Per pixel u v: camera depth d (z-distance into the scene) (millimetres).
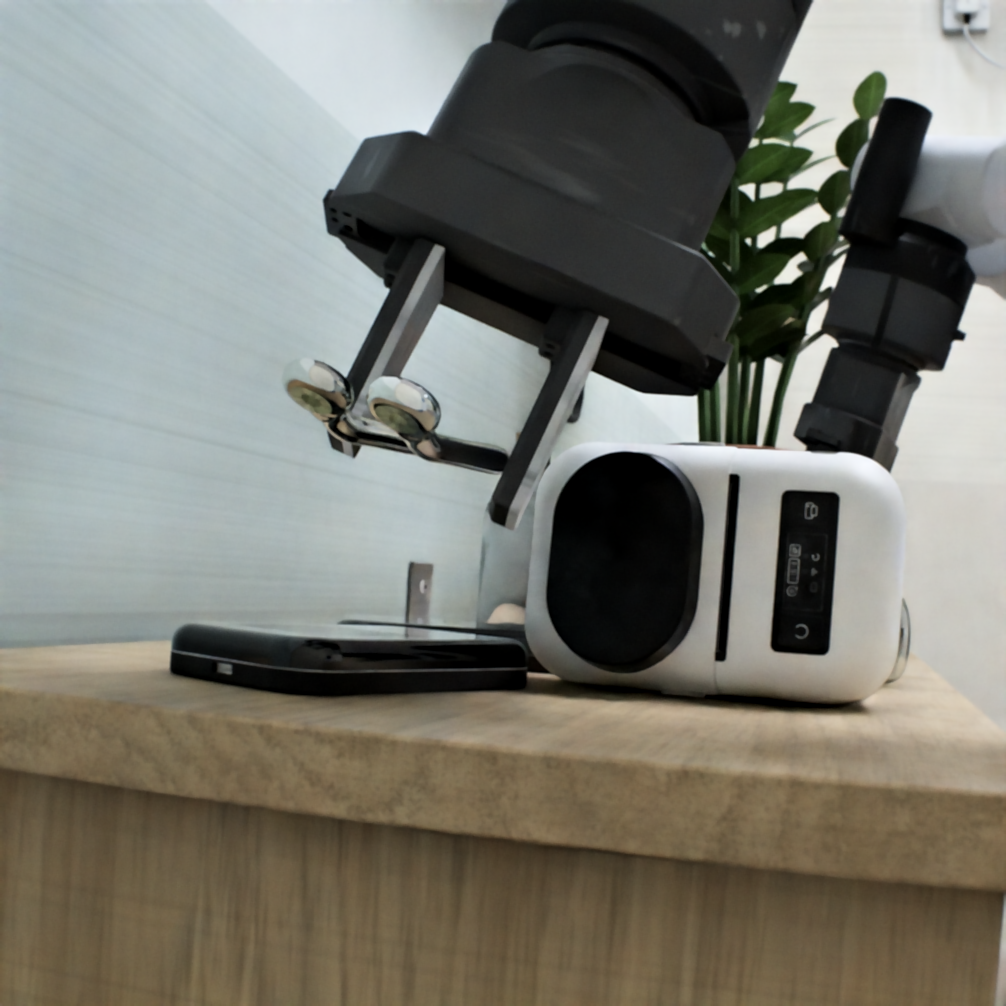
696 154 365
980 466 2315
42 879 309
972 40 2370
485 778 270
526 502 360
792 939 263
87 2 433
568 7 369
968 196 802
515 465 351
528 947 277
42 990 307
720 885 268
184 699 309
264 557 600
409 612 795
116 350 469
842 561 403
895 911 258
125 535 482
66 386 439
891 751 302
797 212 1078
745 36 369
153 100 481
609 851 263
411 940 284
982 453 2316
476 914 281
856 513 404
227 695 326
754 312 1047
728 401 1073
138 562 492
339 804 278
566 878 276
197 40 509
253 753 284
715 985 266
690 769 260
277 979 291
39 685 311
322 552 666
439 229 356
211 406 542
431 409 313
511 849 280
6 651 396
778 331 1065
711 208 366
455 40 825
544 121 365
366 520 724
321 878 290
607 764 264
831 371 835
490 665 397
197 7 507
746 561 413
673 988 269
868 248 838
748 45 370
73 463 446
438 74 797
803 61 2450
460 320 871
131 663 393
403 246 371
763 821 255
